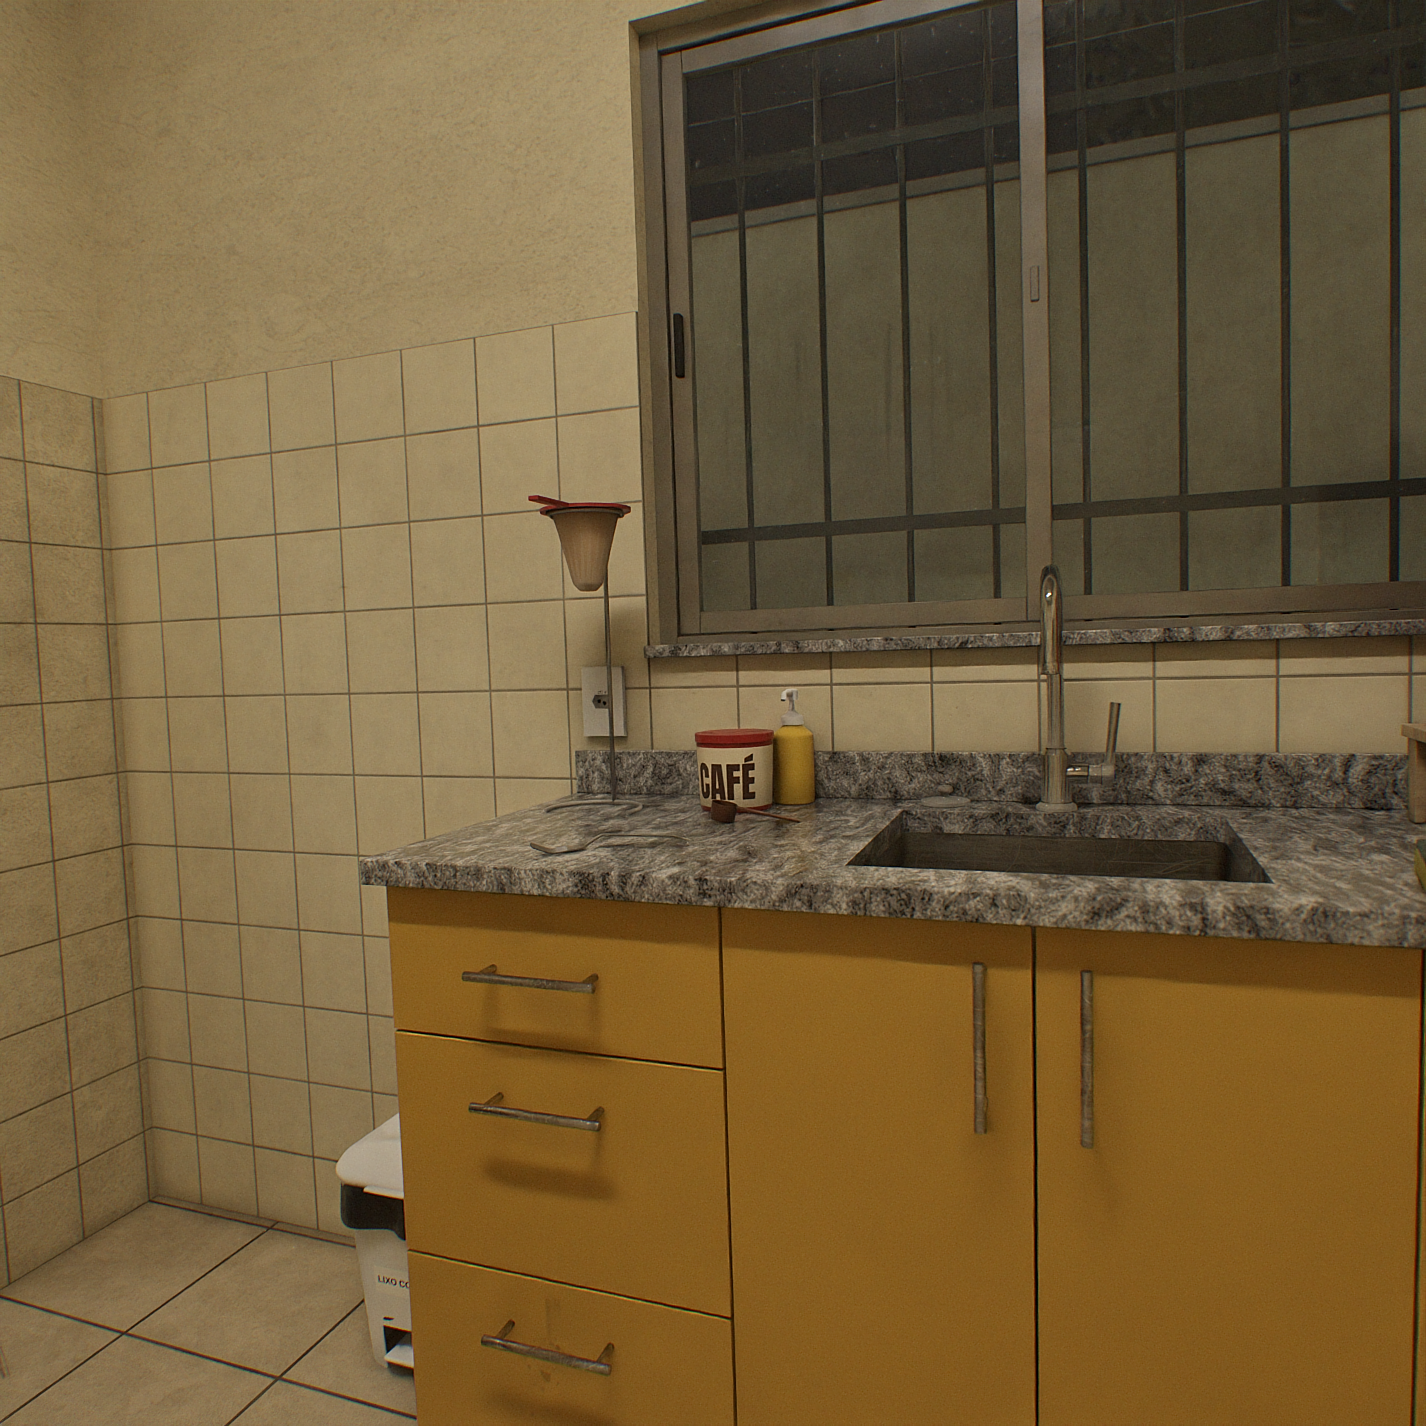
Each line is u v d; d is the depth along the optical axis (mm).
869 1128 1015
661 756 1631
